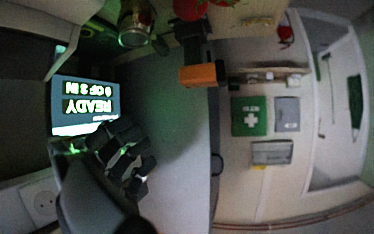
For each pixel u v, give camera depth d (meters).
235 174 1.139
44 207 0.099
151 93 0.483
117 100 0.384
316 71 1.559
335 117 1.307
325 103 1.585
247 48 1.004
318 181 1.364
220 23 0.263
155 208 0.536
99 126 0.112
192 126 0.438
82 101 0.262
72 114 0.236
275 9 0.175
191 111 0.435
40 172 0.127
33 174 0.112
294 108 0.858
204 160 0.434
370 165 0.404
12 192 0.054
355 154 0.774
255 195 1.077
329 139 1.468
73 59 0.323
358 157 0.703
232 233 0.993
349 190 0.607
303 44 0.793
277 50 0.906
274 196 1.006
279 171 0.986
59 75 0.194
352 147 0.857
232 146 1.133
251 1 0.171
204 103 0.418
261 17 0.212
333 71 1.213
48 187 0.119
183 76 0.259
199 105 0.424
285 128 0.900
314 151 0.834
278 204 0.988
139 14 0.153
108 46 0.291
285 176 0.964
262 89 1.001
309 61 0.786
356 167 0.650
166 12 0.218
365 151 0.535
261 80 0.986
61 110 0.207
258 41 0.958
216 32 0.306
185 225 0.489
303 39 0.774
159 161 0.497
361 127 0.698
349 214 0.451
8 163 0.117
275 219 0.995
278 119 0.918
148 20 0.167
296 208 0.907
